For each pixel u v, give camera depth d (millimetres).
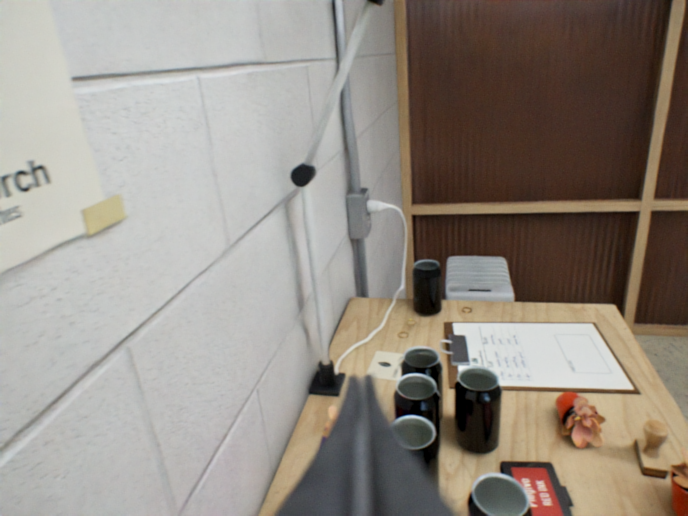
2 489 286
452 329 1011
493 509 551
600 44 2043
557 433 722
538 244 2436
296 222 811
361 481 104
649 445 641
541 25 2068
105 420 370
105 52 369
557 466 666
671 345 2272
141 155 412
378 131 1664
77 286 342
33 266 307
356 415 133
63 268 330
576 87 2127
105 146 369
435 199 2473
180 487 471
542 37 2084
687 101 2048
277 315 726
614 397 781
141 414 412
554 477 630
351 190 1208
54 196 319
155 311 431
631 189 2233
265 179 679
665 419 727
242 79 605
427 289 1043
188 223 484
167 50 448
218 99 544
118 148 383
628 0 1962
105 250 370
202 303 511
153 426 429
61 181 325
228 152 569
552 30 2065
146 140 418
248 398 625
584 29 2036
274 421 715
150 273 424
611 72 2073
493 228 2459
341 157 1129
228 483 571
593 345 910
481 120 2273
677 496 571
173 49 458
